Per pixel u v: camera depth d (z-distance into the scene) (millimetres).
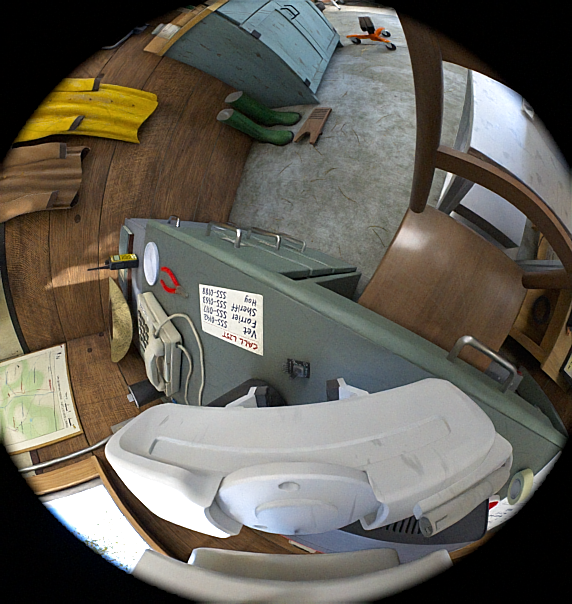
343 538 88
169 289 338
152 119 490
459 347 158
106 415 447
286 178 964
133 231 575
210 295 271
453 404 64
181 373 401
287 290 201
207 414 98
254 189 1096
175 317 357
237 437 77
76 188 368
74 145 262
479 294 275
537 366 270
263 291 215
